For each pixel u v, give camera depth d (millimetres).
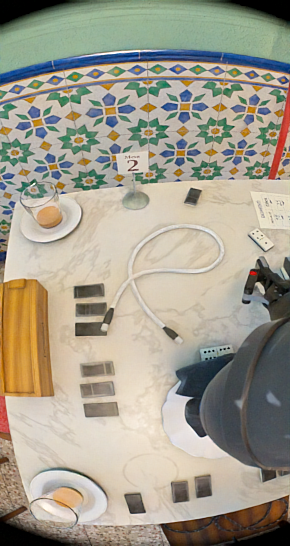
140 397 373
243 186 556
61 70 486
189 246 486
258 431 89
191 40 434
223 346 397
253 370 109
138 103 631
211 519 441
